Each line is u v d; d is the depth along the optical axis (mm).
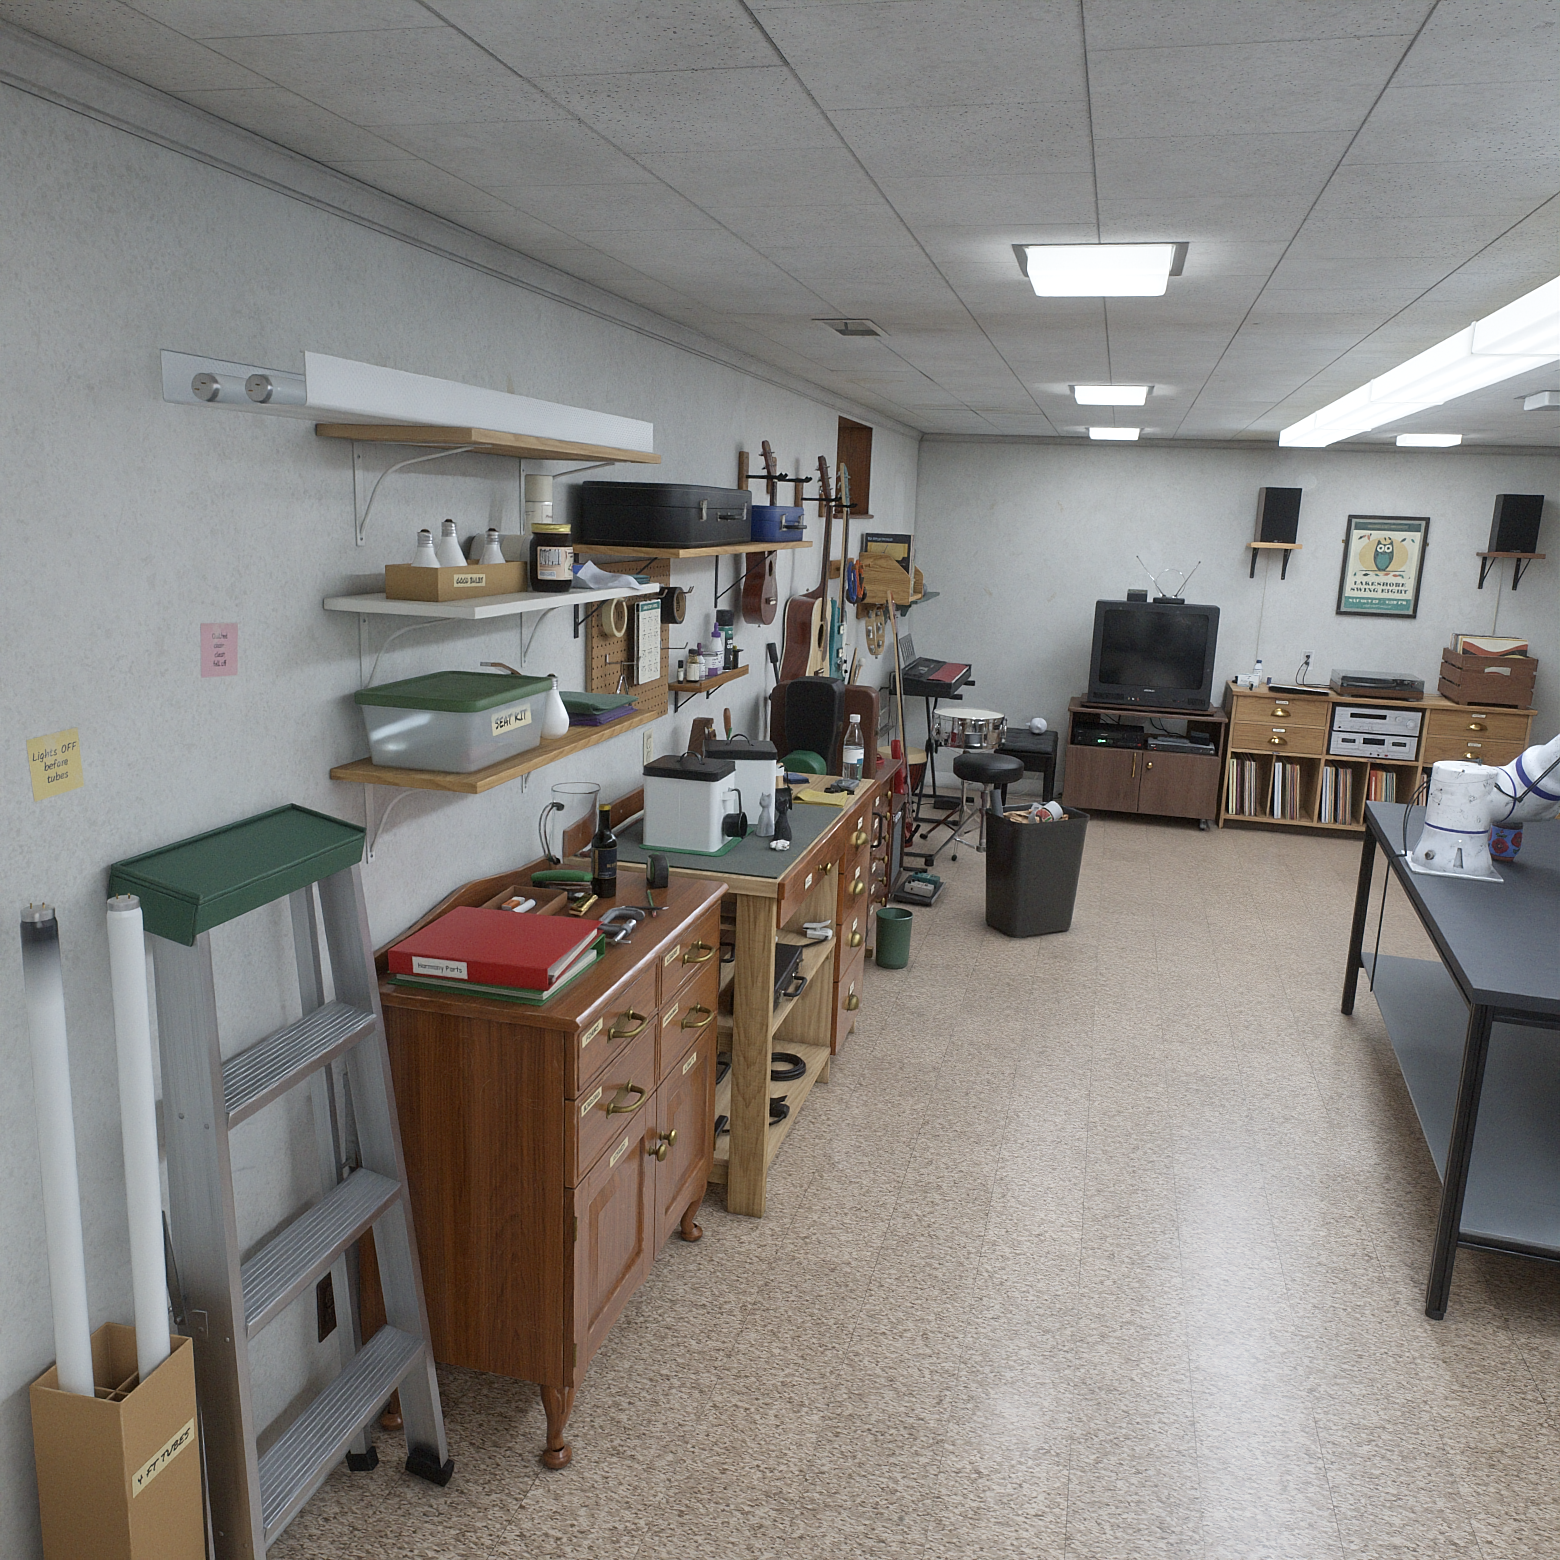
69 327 1503
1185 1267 2945
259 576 1871
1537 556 6675
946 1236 3030
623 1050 2306
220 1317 1689
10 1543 1583
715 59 1362
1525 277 2360
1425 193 1798
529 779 2814
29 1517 1609
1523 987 2640
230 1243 1679
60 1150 1508
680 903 2670
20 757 1488
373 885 2240
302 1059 1824
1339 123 1502
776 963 3304
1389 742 6886
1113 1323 2729
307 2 1254
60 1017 1488
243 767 1873
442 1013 2130
